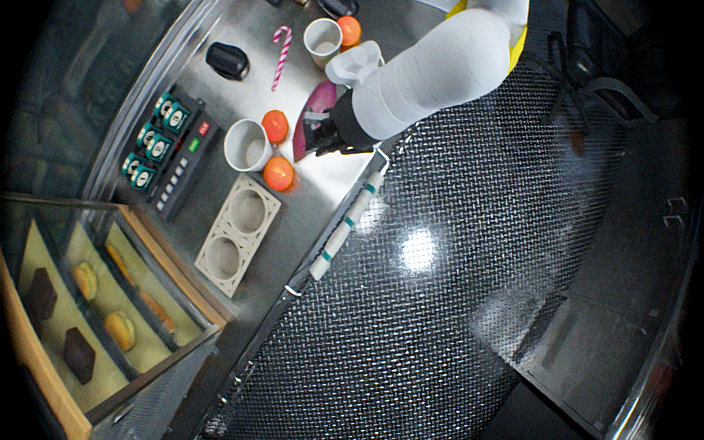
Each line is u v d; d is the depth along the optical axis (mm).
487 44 226
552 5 1628
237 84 703
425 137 1620
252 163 687
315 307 1613
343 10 671
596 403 895
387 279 1612
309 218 698
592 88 1073
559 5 1626
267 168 644
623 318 996
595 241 1484
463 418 1597
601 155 1611
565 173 1612
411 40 702
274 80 692
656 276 888
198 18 609
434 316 1607
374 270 1613
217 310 696
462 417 1597
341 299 1612
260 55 704
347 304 1612
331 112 428
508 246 1609
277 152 700
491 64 234
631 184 1331
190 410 693
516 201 1612
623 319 994
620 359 896
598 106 1616
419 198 1616
